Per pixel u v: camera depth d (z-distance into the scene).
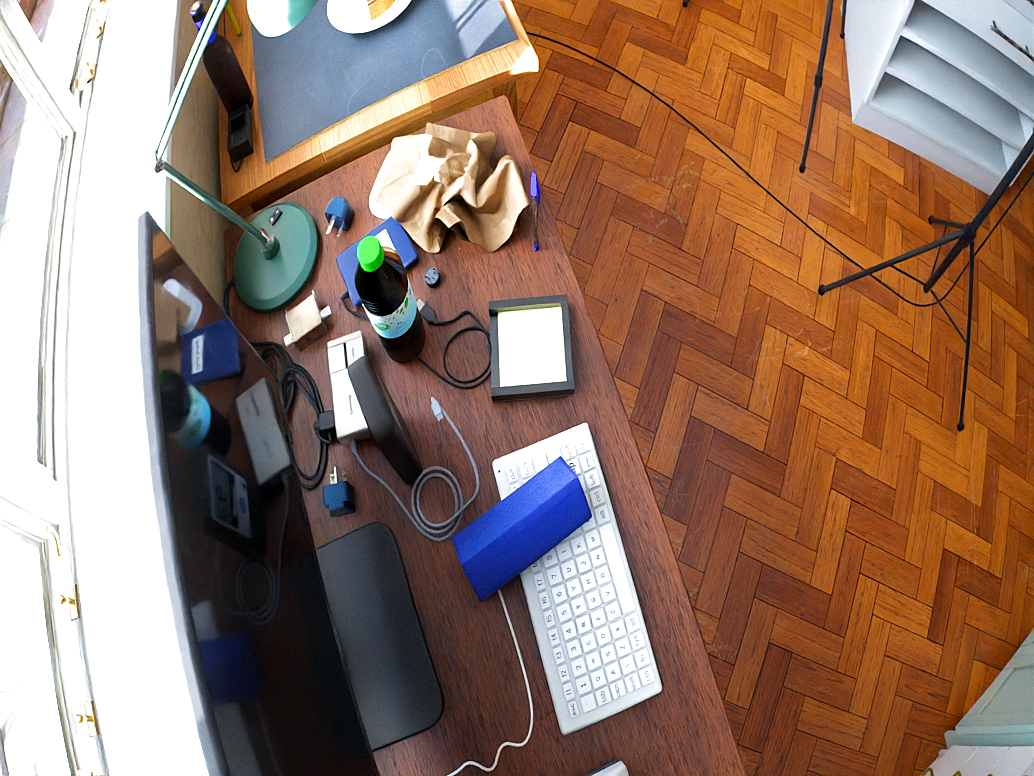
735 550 1.440
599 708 0.666
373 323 0.742
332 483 0.769
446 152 0.879
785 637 1.356
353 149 0.997
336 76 1.018
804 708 1.290
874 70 1.666
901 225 1.733
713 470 1.511
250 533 0.470
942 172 1.804
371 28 1.027
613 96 1.919
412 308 0.753
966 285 1.649
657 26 2.030
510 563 0.680
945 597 1.334
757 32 2.021
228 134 0.963
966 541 1.378
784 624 1.367
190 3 0.985
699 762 0.646
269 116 0.999
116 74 0.777
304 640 0.507
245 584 0.424
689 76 1.944
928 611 1.329
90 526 0.534
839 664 1.316
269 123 0.993
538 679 0.694
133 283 0.634
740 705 1.311
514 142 0.950
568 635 0.695
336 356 0.810
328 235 0.911
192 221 0.838
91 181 0.701
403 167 0.902
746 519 1.464
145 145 0.710
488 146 0.910
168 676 0.483
